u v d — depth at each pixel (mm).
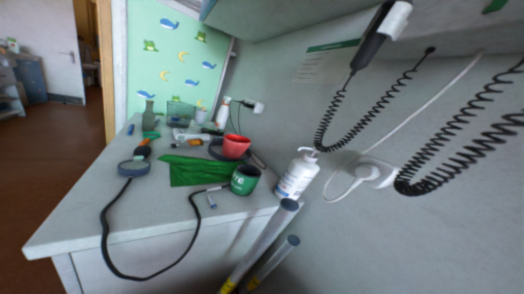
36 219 903
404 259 291
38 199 1019
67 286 278
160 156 496
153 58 898
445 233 253
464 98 251
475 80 244
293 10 480
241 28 722
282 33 664
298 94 566
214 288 616
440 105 272
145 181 372
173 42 899
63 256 234
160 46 882
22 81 2110
